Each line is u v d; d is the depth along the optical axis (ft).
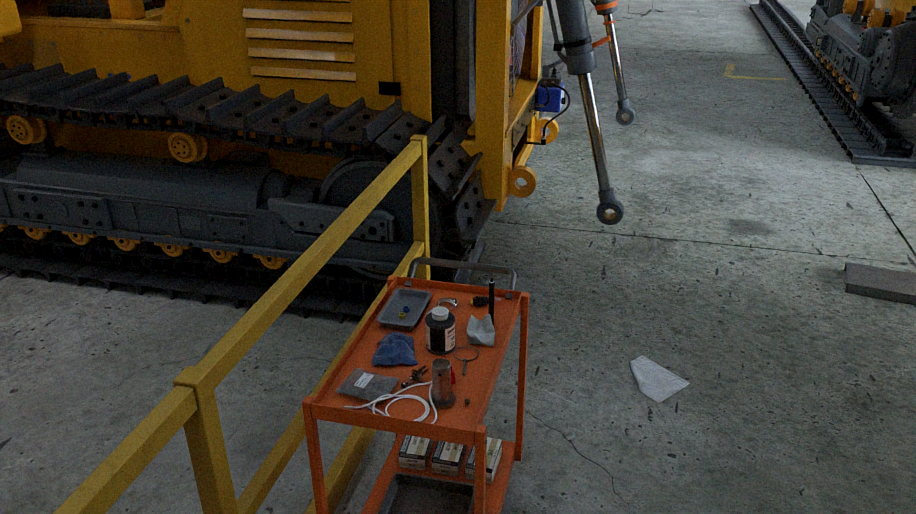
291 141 13.433
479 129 12.197
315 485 6.587
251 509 6.285
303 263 6.880
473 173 12.584
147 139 14.224
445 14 11.664
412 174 10.349
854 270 13.650
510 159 13.006
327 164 13.459
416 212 10.609
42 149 13.298
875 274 13.508
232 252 12.613
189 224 12.568
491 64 11.655
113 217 12.941
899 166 19.027
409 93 12.294
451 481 7.981
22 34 13.867
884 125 20.465
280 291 6.412
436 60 12.040
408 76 12.165
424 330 7.314
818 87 25.399
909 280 13.300
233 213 12.239
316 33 12.174
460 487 7.970
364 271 12.416
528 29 15.287
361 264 11.930
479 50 11.603
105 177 12.723
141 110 11.582
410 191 11.623
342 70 12.364
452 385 6.514
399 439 8.822
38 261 13.998
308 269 6.898
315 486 6.594
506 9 11.217
